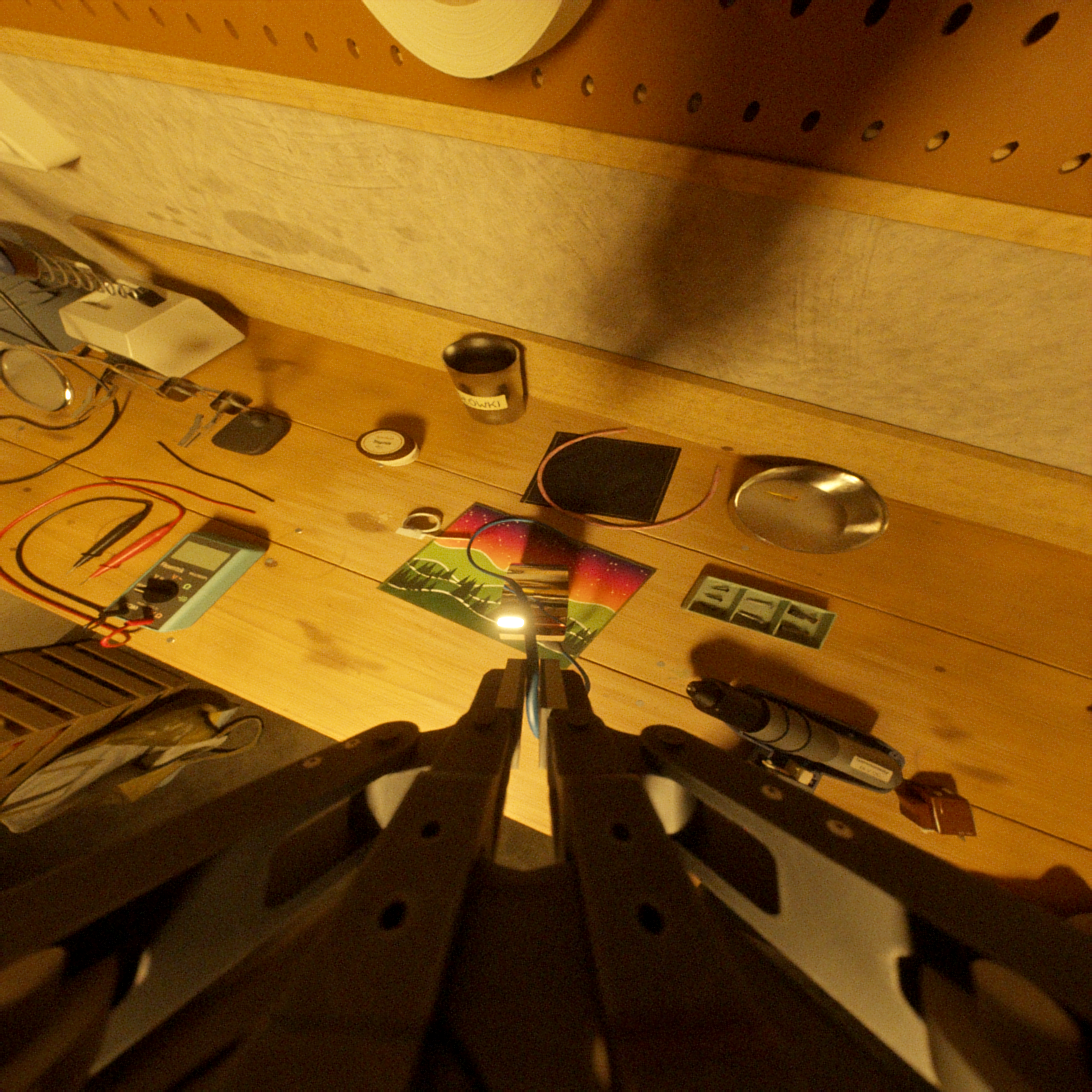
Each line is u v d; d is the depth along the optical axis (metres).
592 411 0.386
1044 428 0.229
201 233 0.334
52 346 0.387
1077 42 0.093
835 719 0.269
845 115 0.119
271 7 0.142
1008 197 0.125
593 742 0.061
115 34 0.172
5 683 0.887
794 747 0.237
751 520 0.334
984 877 0.252
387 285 0.316
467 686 0.299
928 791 0.261
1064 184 0.117
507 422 0.384
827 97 0.116
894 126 0.118
